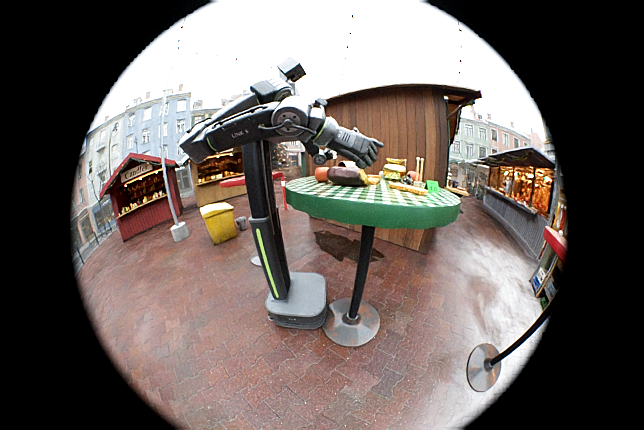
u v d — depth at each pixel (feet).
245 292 4.191
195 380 1.200
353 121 5.657
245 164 1.875
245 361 2.139
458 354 1.505
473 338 1.627
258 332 2.944
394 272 4.803
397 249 6.111
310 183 1.681
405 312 3.230
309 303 3.037
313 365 2.230
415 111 3.754
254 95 0.953
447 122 3.231
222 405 0.908
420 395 1.050
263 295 4.136
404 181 1.519
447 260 4.870
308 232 8.074
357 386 1.685
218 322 2.990
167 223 11.076
